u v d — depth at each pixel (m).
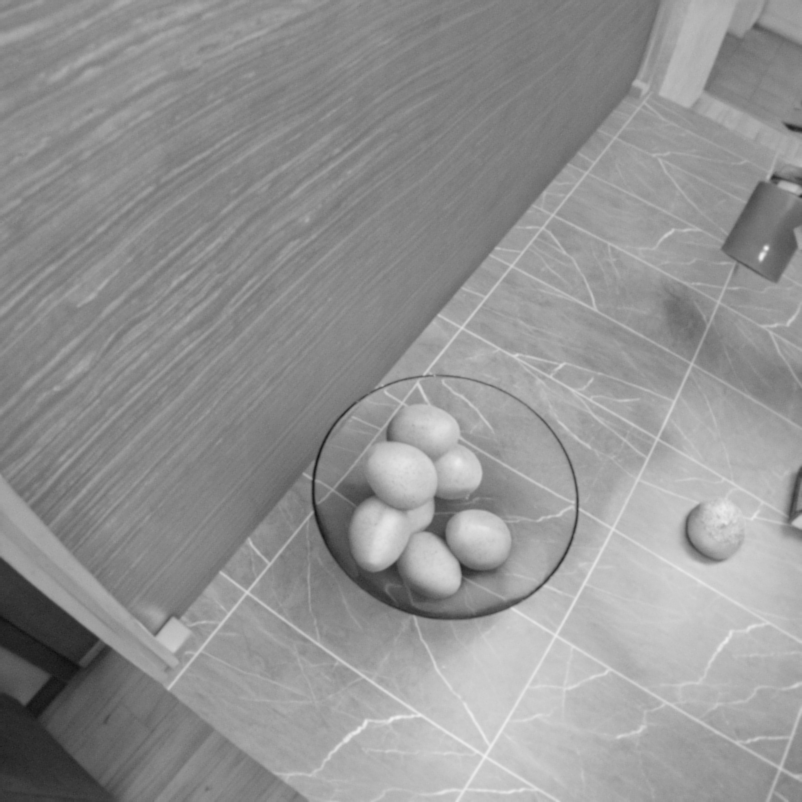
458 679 0.650
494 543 0.652
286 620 0.675
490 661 0.662
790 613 0.698
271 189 0.432
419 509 0.688
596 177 1.110
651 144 1.185
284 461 0.702
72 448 0.387
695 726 0.627
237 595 0.686
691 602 0.704
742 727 0.625
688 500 0.775
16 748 0.858
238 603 0.681
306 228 0.498
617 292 0.958
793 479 0.798
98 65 0.264
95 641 1.300
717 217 1.079
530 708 0.636
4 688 1.110
